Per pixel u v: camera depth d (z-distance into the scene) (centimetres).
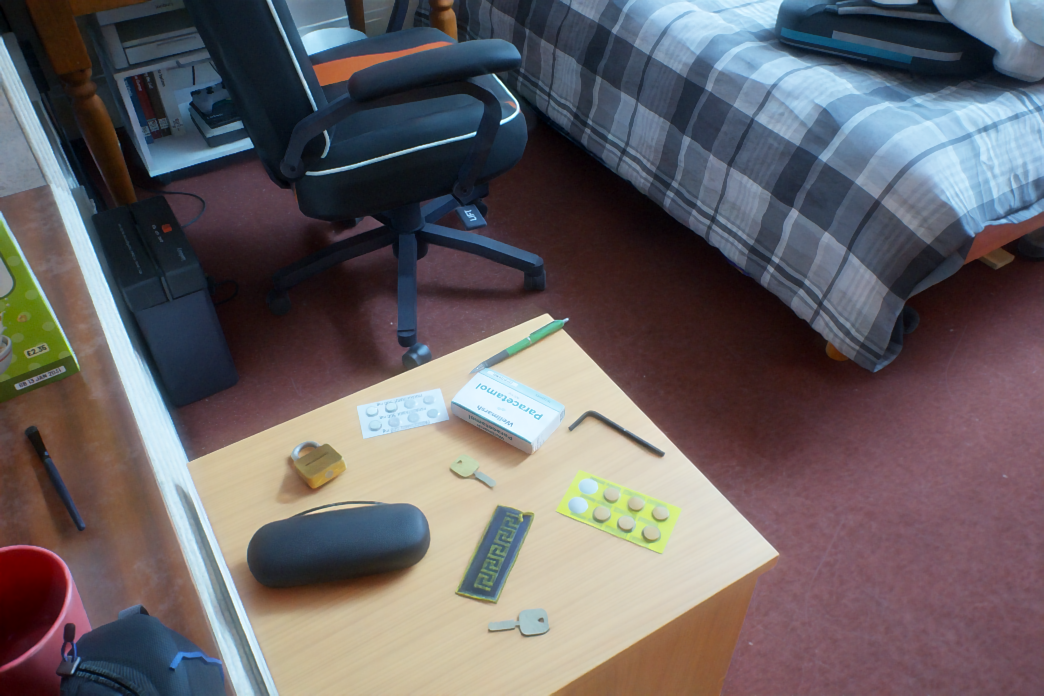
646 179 197.7
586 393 90.7
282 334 195.7
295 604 73.1
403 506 75.7
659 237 220.8
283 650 70.0
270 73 140.2
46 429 85.8
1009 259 209.7
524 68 231.3
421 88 145.3
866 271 152.9
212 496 81.5
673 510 79.5
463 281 208.8
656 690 81.7
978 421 173.3
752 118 168.8
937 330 193.4
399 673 68.4
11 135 113.4
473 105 164.8
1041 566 148.8
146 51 215.9
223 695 61.5
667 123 188.9
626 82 197.0
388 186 162.5
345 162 158.5
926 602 144.1
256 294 206.4
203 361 175.4
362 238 197.9
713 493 80.9
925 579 147.2
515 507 80.1
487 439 86.2
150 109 241.3
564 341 96.7
